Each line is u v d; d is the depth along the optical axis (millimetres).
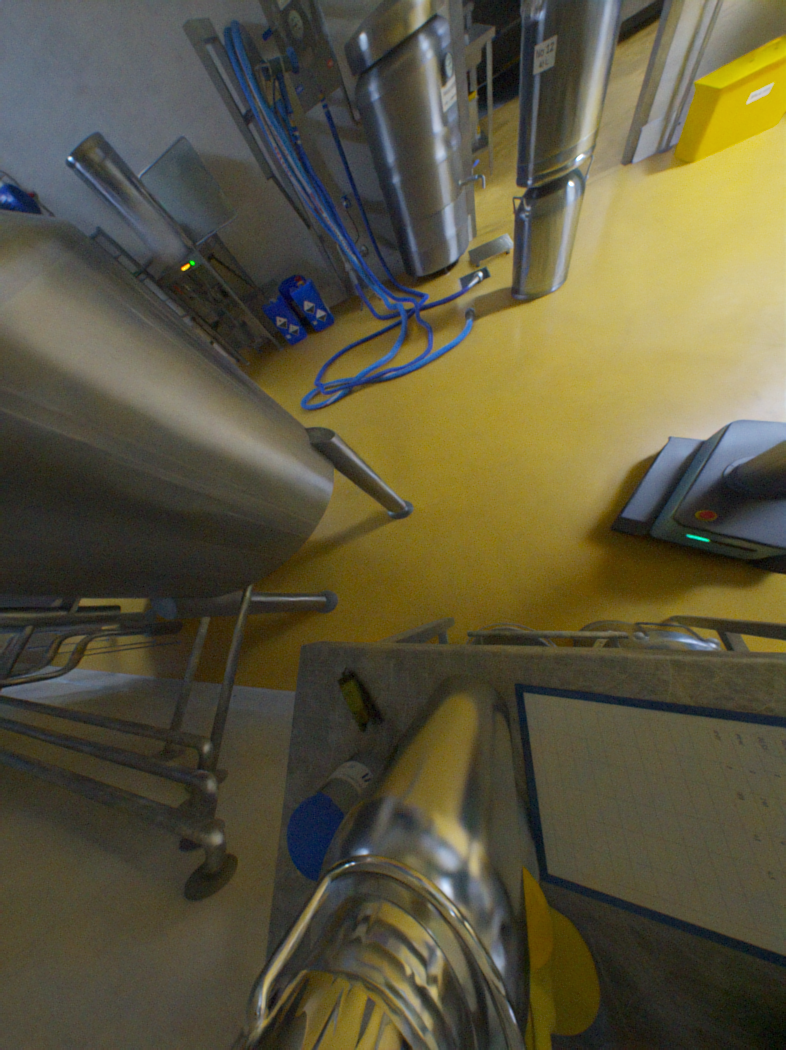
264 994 55
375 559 1357
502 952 69
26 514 335
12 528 337
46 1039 263
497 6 3838
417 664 276
